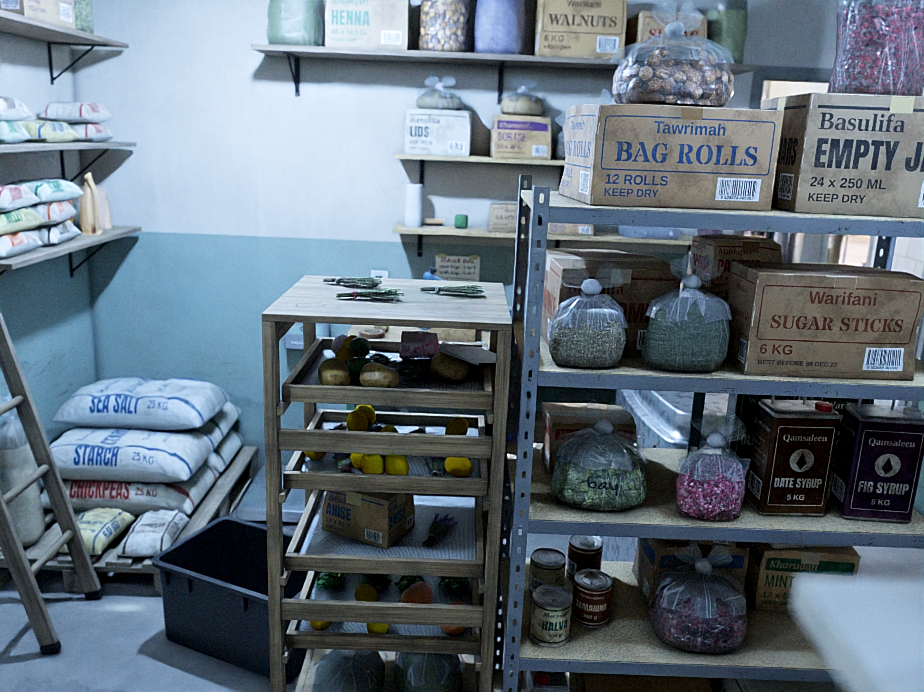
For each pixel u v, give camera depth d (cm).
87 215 353.9
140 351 414.1
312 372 208.6
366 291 198.2
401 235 398.2
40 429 290.0
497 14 348.1
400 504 212.0
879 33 180.6
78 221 390.9
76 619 295.4
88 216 354.1
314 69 378.6
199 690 261.1
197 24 373.8
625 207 176.8
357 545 210.7
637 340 195.2
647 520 193.6
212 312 408.7
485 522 242.2
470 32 374.0
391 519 208.8
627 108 173.2
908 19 181.0
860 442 192.7
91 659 273.9
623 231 381.7
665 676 217.0
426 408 421.1
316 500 230.8
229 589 262.3
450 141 366.3
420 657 230.2
